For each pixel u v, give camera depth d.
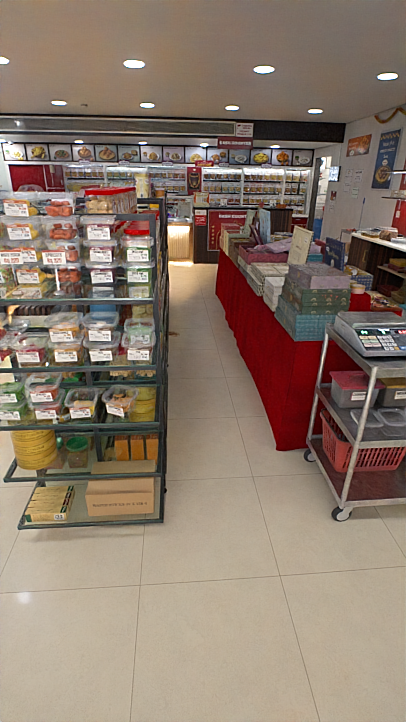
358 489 1.850
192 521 1.842
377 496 1.809
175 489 2.033
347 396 1.867
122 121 6.654
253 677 1.254
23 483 2.051
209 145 8.294
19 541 1.719
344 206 7.112
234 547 1.713
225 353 3.663
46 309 1.596
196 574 1.591
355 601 1.494
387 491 1.840
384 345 1.591
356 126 6.564
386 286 5.268
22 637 1.352
